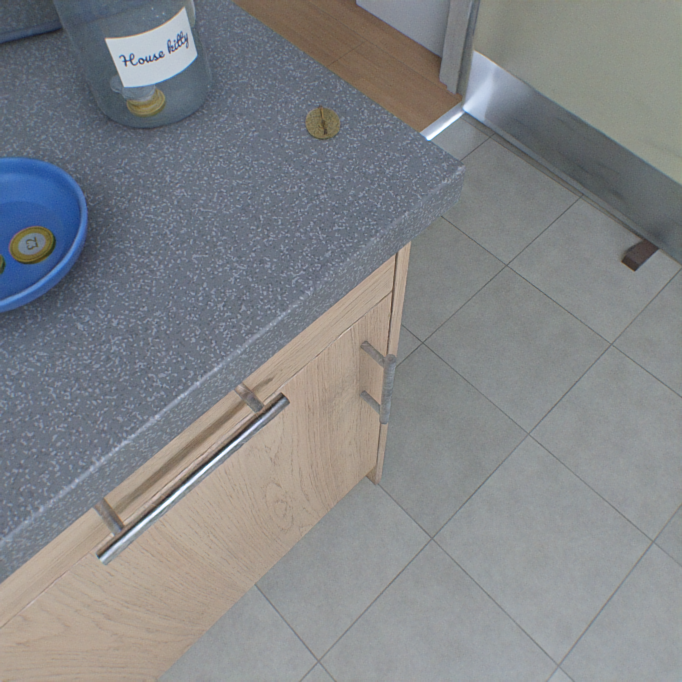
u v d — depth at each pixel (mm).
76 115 464
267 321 376
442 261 1499
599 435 1284
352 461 953
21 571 431
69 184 399
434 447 1277
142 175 434
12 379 360
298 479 796
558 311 1427
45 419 348
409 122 1725
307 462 775
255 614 1132
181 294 386
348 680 1079
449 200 451
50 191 413
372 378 744
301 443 707
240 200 422
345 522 1208
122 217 416
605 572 1157
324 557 1177
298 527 978
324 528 1203
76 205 401
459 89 1766
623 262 1485
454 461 1262
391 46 1881
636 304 1433
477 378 1350
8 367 364
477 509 1216
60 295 387
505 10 1421
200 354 366
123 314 380
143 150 446
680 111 1244
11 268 391
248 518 747
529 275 1476
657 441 1276
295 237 406
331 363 609
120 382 358
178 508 565
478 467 1256
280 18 1953
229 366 370
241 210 418
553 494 1227
